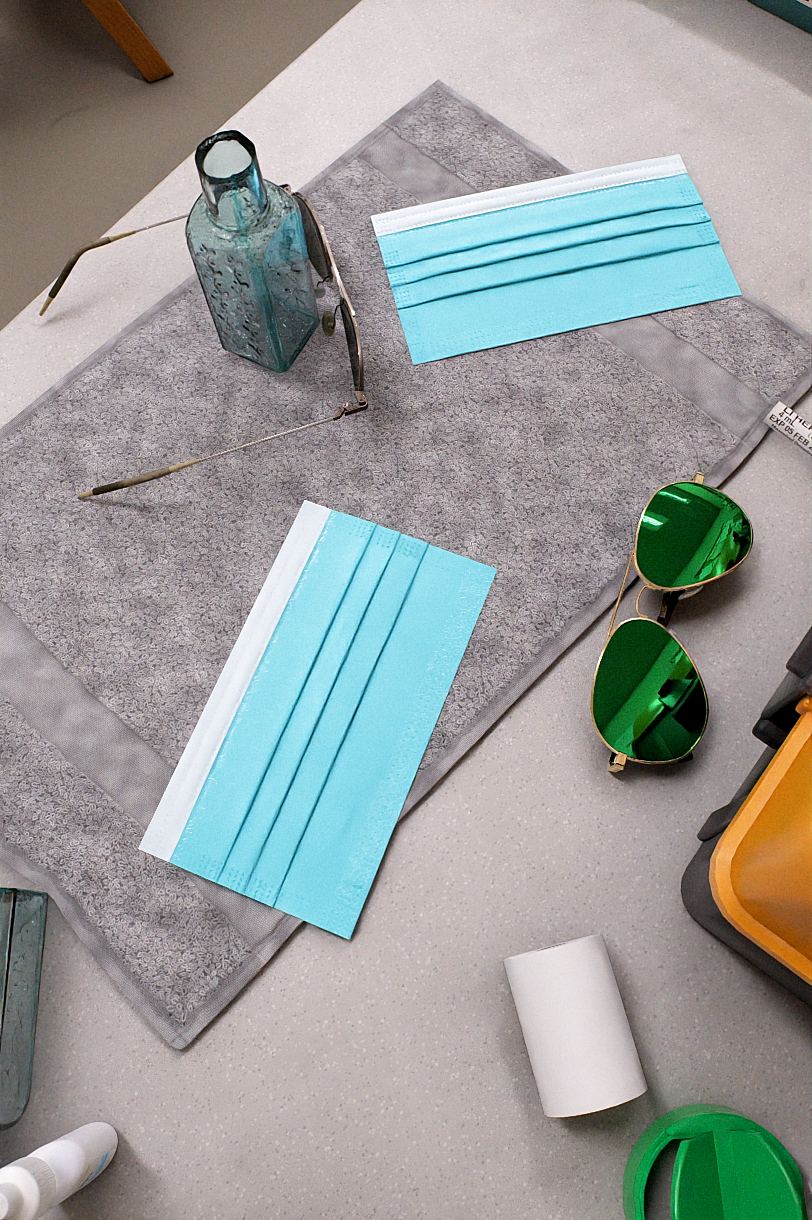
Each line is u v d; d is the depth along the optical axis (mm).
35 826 406
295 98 545
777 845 261
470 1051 377
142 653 430
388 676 423
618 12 563
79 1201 361
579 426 464
